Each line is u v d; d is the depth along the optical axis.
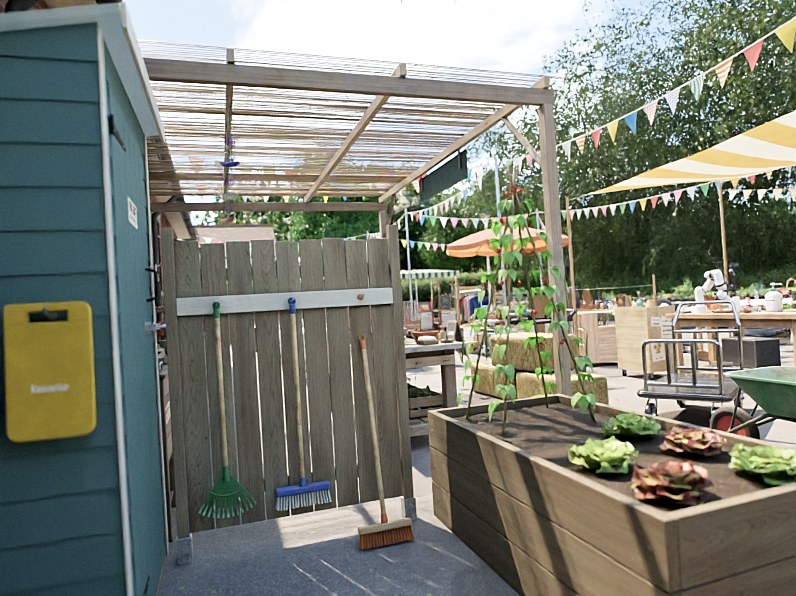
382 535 2.447
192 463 2.406
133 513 1.614
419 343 4.033
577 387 4.648
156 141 5.411
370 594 2.021
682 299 14.332
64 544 1.413
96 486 1.438
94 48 1.469
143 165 2.343
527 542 1.878
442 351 4.053
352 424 2.640
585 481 1.574
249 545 2.511
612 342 7.841
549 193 3.238
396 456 2.706
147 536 1.849
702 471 1.509
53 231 1.430
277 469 2.521
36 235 1.416
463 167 4.490
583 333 7.900
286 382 2.547
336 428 2.615
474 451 2.248
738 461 1.623
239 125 3.821
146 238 2.326
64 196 1.439
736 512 1.342
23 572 1.380
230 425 2.462
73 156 1.449
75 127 1.451
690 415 4.506
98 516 1.438
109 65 1.635
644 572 1.345
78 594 1.418
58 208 1.433
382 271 2.714
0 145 1.397
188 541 2.370
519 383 5.388
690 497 1.403
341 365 2.633
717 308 7.504
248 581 2.172
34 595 1.387
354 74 2.890
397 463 2.706
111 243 1.485
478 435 2.204
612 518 1.450
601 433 2.264
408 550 2.366
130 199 1.901
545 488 1.754
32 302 1.407
